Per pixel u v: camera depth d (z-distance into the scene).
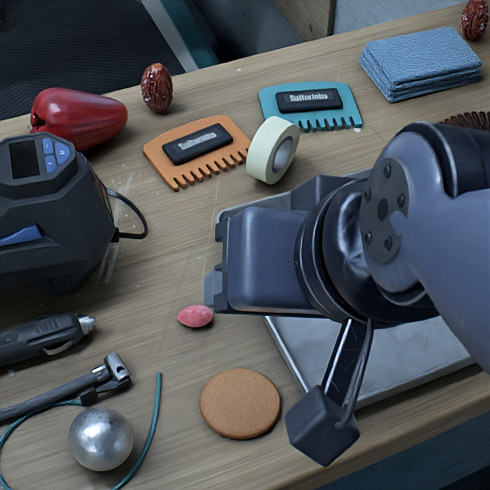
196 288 0.710
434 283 0.311
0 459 0.583
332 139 0.850
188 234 0.752
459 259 0.298
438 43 0.931
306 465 0.598
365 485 0.660
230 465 0.595
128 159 0.815
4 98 1.531
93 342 0.664
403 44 0.926
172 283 0.712
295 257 0.436
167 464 0.592
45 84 1.566
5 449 0.589
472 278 0.290
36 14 1.722
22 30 1.681
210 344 0.671
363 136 0.856
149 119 0.857
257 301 0.427
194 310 0.677
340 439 0.392
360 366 0.391
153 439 0.606
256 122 0.863
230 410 0.620
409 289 0.340
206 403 0.623
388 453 0.630
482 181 0.329
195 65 1.638
